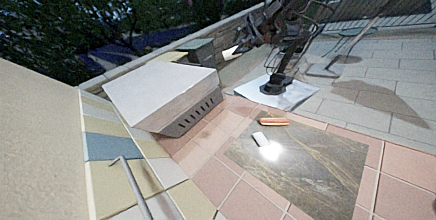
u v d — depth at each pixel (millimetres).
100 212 147
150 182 253
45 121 248
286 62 571
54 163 177
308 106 1344
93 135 289
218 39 2390
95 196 161
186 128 502
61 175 168
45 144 198
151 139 515
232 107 585
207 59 1770
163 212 202
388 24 2246
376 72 1462
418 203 242
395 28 2083
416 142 878
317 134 390
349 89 1375
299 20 301
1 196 117
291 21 300
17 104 245
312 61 1971
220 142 458
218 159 415
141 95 401
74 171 184
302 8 266
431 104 1042
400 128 969
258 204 301
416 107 1055
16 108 234
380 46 1817
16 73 366
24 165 152
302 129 414
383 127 1004
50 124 248
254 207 299
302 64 1979
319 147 360
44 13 2045
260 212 290
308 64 1937
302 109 1334
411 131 936
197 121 541
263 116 497
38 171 155
